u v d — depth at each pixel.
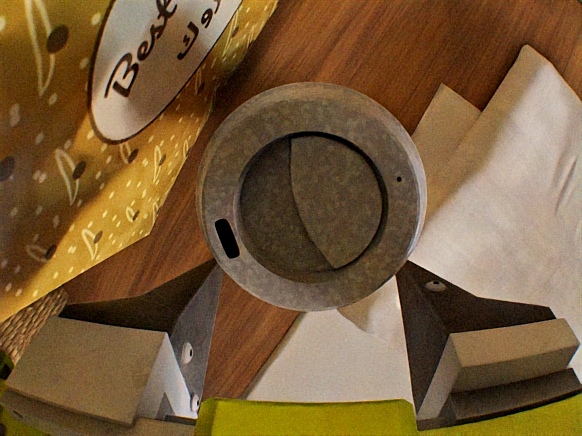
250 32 0.195
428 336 0.094
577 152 0.199
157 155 0.176
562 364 0.070
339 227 0.108
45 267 0.117
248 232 0.116
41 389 0.062
